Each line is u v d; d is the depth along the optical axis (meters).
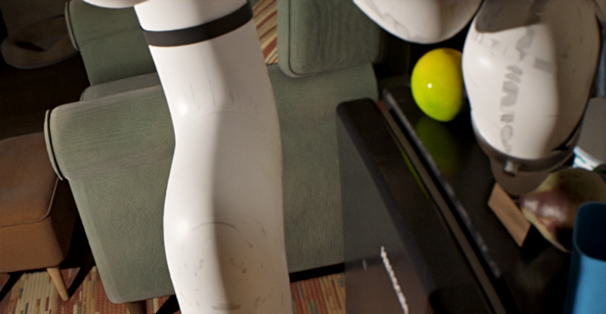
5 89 3.201
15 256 1.772
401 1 0.295
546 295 0.460
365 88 1.235
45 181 1.805
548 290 0.463
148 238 1.488
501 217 0.535
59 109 1.385
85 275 1.976
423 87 0.655
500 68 0.304
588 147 0.539
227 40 0.469
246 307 0.439
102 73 1.966
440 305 0.500
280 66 1.259
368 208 0.694
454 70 0.629
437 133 0.663
